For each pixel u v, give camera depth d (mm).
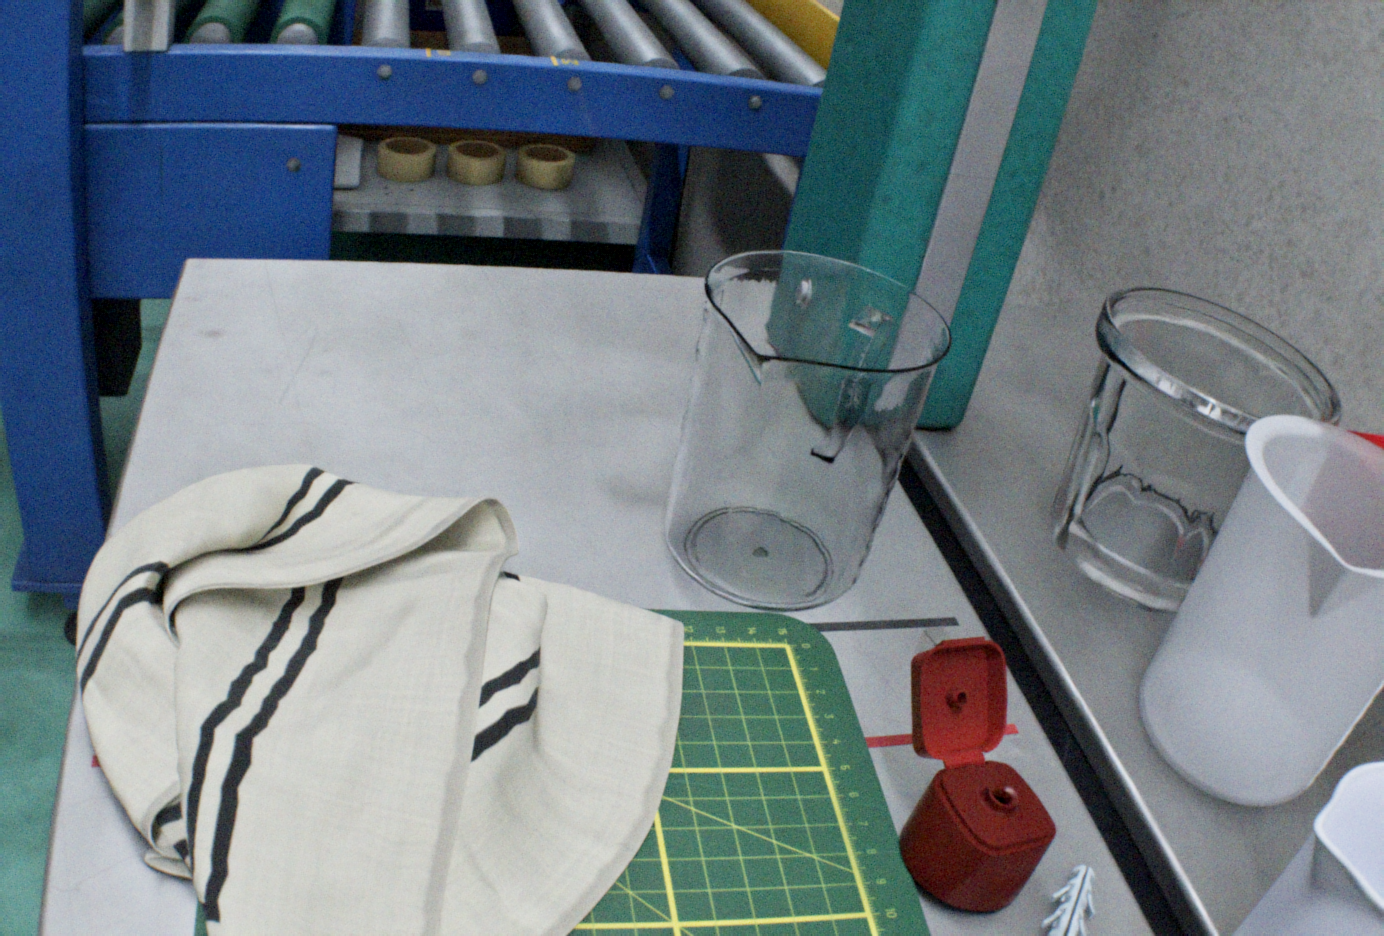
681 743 318
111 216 1015
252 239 1071
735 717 329
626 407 460
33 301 984
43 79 863
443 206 1886
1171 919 306
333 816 253
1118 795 340
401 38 1042
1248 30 695
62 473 1102
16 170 904
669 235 1829
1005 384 539
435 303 503
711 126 1118
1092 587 418
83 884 242
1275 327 694
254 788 248
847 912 279
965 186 417
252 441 398
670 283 559
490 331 491
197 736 253
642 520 403
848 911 279
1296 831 327
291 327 466
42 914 232
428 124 1051
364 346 463
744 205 1710
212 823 240
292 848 244
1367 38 588
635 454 435
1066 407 533
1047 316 618
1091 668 379
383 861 253
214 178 1023
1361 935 224
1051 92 402
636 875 278
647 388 475
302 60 982
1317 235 651
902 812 314
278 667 291
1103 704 365
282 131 1013
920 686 297
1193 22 751
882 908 281
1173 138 787
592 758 305
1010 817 285
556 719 311
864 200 426
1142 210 829
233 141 1006
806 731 330
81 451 1093
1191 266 776
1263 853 318
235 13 1065
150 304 1895
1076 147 910
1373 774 255
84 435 1084
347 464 398
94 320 1171
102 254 1036
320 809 252
